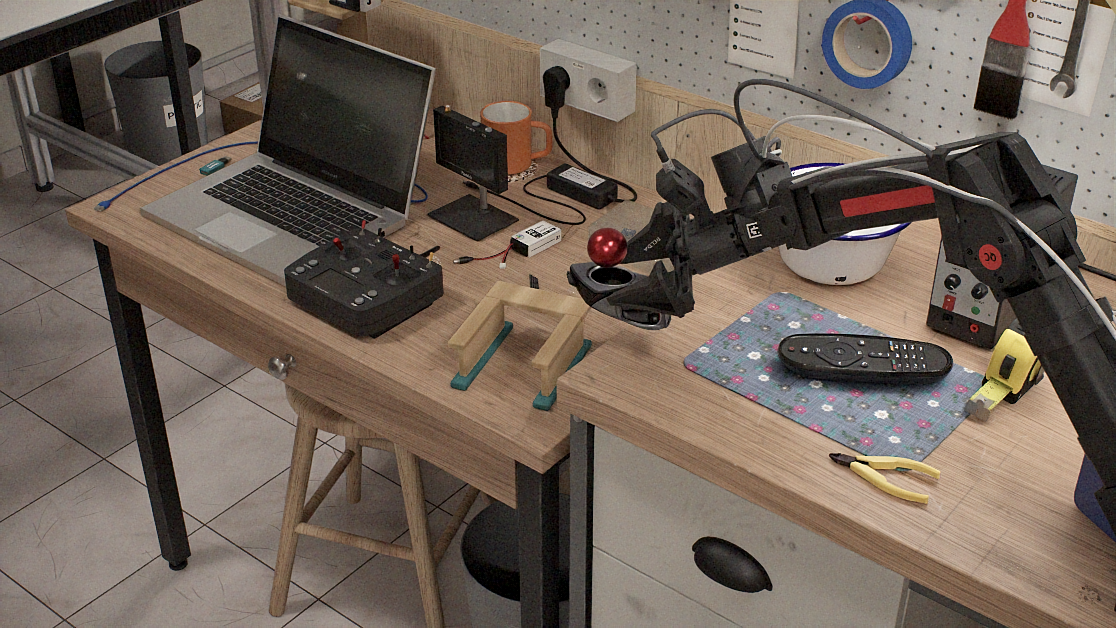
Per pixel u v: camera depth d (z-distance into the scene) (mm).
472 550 2208
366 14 2392
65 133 3470
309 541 2572
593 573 1713
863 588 1428
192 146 3470
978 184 1189
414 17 2319
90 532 2594
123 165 3343
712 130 2025
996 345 1491
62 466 2752
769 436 1460
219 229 2027
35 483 2710
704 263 1488
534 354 1790
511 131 2133
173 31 3301
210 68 4162
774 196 1414
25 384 2976
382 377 1762
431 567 2271
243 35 4233
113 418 2878
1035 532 1337
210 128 3986
